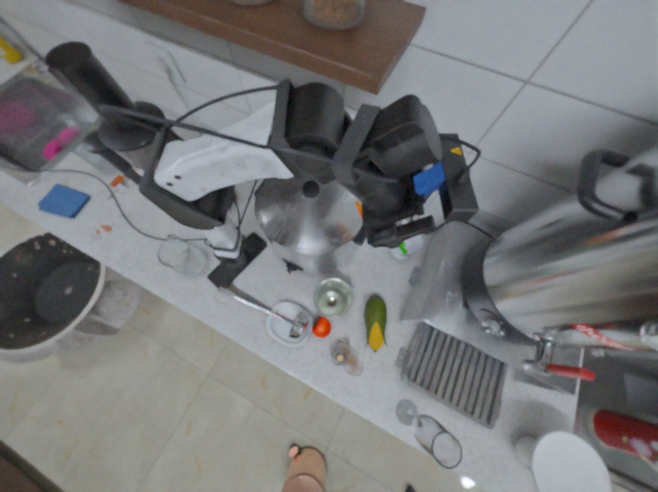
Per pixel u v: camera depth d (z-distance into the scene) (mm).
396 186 313
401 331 682
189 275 733
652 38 275
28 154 1093
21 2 792
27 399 1372
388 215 342
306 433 1327
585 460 510
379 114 237
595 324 313
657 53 282
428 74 413
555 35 308
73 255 1482
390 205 323
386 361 655
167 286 721
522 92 374
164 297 709
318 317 654
